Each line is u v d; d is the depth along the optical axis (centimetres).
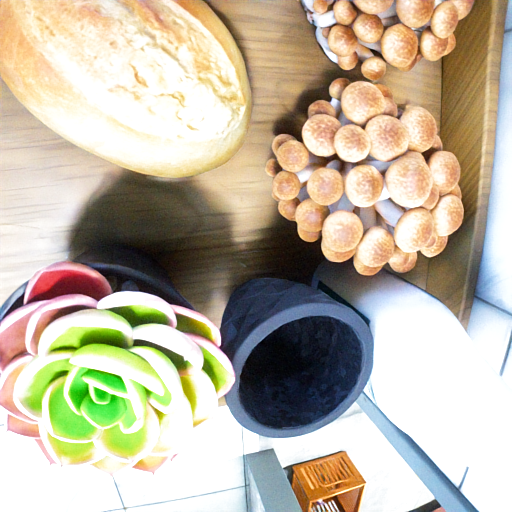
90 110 13.4
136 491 139.6
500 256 24.6
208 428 139.5
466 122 24.2
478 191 24.2
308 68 22.8
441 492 30.8
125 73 12.9
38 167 19.7
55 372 13.2
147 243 23.2
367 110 16.6
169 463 139.6
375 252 17.8
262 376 23.2
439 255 29.2
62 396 13.3
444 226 18.1
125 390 13.7
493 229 25.1
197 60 14.0
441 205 17.8
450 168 17.3
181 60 14.1
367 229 18.3
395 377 17.8
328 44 17.8
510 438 12.8
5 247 20.3
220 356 15.2
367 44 18.8
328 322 22.2
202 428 138.6
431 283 30.6
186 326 15.2
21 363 12.6
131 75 13.0
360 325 18.3
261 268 26.1
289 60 22.2
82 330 12.7
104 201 21.6
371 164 20.6
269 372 23.8
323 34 18.4
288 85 22.8
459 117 24.8
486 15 20.7
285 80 22.6
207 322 14.6
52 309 11.5
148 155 15.7
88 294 14.0
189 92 14.6
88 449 14.2
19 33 12.2
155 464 15.6
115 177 21.3
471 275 26.2
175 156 16.2
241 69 16.0
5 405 12.6
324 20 18.1
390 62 17.0
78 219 21.4
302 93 23.2
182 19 13.4
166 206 22.9
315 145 17.0
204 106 15.1
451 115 25.6
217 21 14.7
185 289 24.9
